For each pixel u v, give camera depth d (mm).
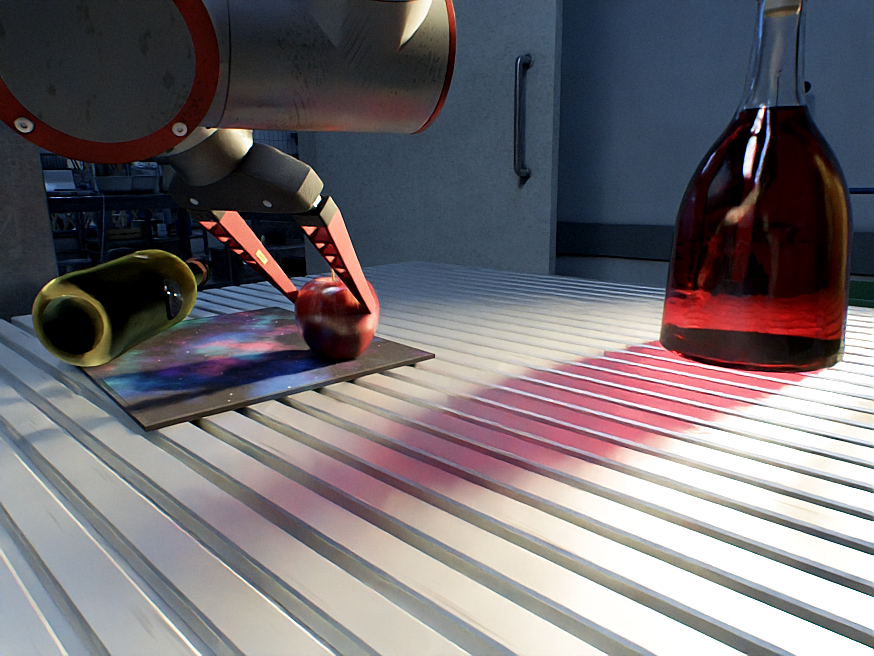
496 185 1710
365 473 347
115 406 441
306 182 393
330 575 245
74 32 202
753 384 463
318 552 278
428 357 540
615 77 2157
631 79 2121
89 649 220
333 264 459
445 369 512
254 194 397
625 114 2157
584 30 2201
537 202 1645
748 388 460
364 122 289
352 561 259
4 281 853
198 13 216
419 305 782
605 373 495
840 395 437
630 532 271
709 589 233
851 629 215
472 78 1689
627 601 227
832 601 225
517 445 363
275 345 582
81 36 203
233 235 471
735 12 1872
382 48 260
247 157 390
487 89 1669
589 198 2307
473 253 1800
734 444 359
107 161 231
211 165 376
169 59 220
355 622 218
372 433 387
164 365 523
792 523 280
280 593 243
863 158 1725
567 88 2286
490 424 399
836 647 203
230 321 689
